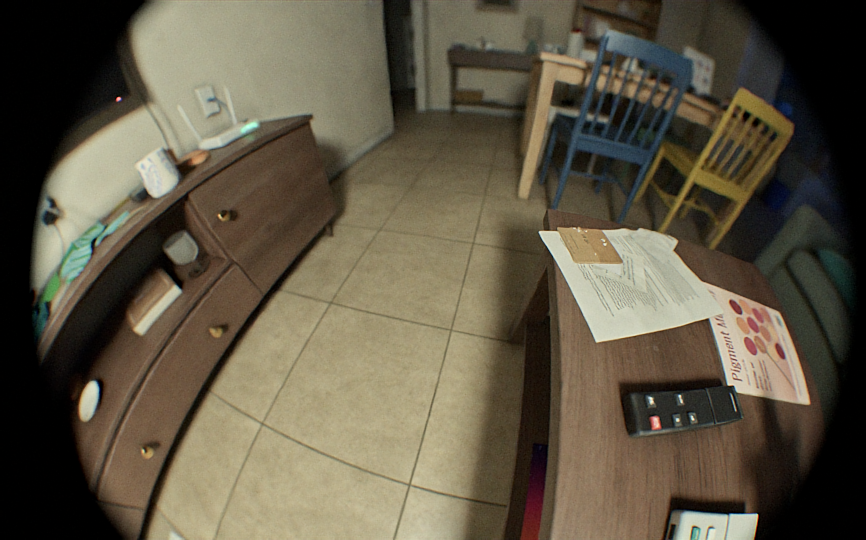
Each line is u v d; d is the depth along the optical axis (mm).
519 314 650
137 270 513
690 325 267
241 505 397
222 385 609
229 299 574
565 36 1934
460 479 495
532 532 322
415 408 611
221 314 551
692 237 1167
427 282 906
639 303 294
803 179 1302
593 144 885
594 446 186
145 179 305
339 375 665
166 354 392
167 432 369
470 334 762
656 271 332
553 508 155
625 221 1224
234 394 596
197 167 442
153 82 367
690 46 1430
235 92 693
